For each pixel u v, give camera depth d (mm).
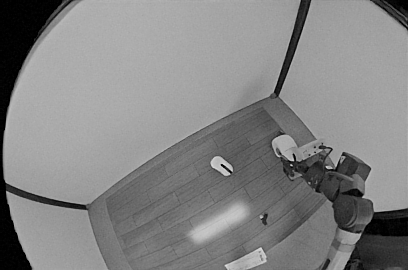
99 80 198
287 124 697
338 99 416
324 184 250
